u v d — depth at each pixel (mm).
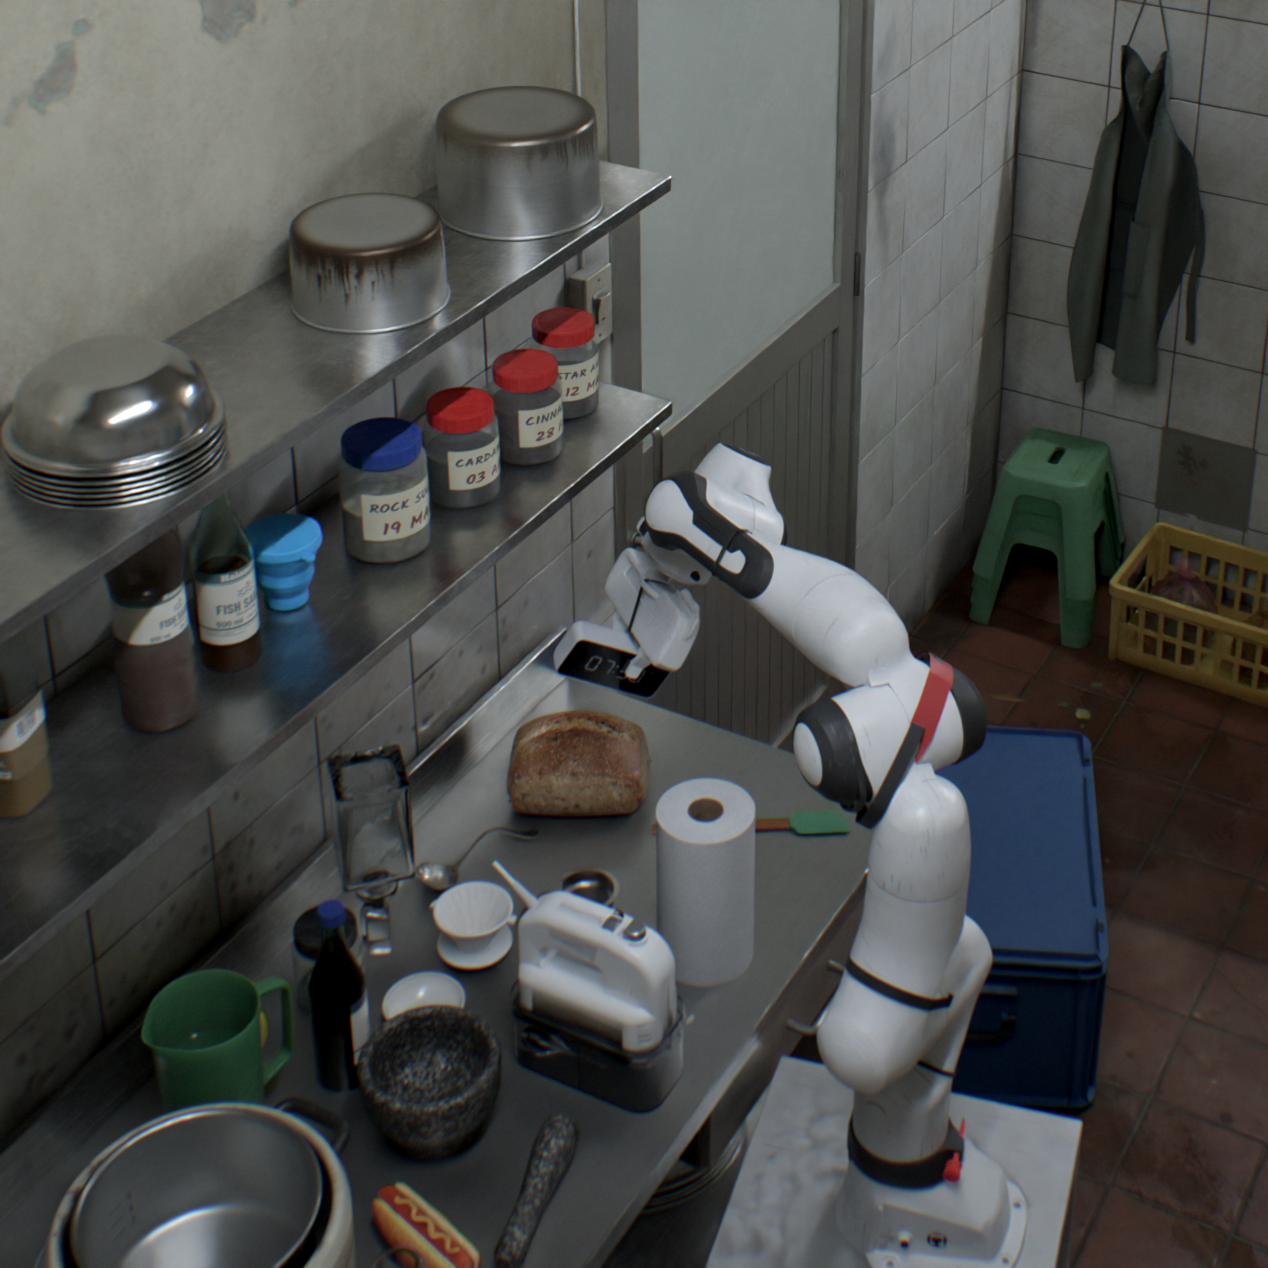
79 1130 2464
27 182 2134
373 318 2378
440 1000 2681
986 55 4483
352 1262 2207
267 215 2479
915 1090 2423
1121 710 4543
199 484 2084
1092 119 4661
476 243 2605
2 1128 2383
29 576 1934
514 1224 2348
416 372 2819
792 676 4246
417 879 2890
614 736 3034
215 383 2270
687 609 2688
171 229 2337
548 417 2757
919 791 2287
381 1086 2495
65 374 2062
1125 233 4706
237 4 2359
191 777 2198
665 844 2661
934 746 2319
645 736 3180
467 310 2439
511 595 3164
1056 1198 2571
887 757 2292
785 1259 2484
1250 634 4489
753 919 2749
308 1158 2226
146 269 2314
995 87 4569
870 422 4308
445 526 2641
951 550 4921
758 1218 2535
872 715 2302
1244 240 4596
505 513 2671
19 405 2058
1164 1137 3507
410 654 2948
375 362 2321
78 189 2199
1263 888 4053
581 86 3048
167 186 2318
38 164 2142
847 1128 2660
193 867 2601
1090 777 3851
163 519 2035
